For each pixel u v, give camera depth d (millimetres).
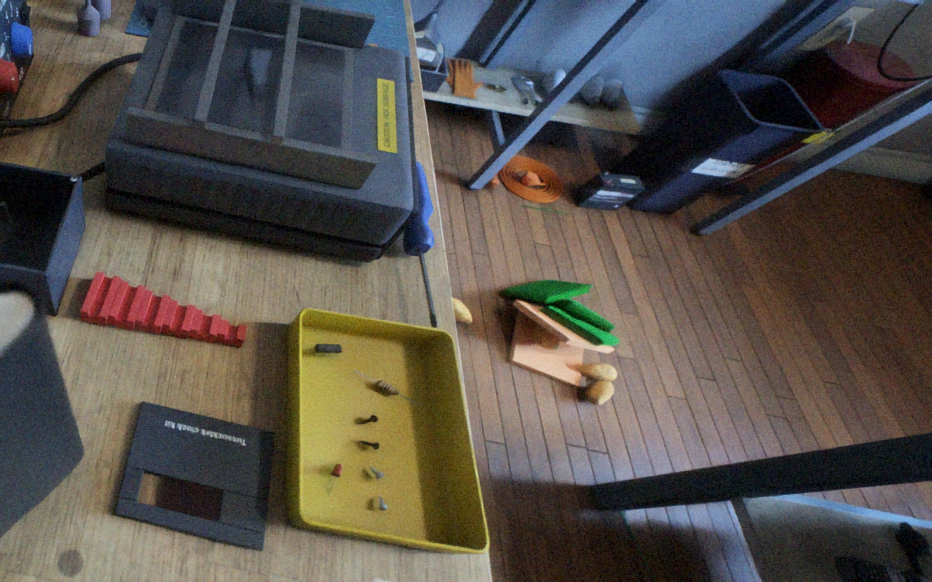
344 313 302
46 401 144
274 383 277
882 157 1583
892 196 1596
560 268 1370
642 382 1209
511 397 1169
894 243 1492
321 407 269
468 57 1566
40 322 109
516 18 1418
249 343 288
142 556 230
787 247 1459
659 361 1241
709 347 1270
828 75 1279
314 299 306
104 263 310
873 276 1422
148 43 327
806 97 1323
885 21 1285
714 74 1474
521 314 1253
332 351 276
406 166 282
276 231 307
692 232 1463
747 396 1206
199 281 307
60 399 154
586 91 1462
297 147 255
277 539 237
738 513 829
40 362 121
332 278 314
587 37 1451
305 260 320
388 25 457
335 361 283
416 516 244
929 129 1494
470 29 1493
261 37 330
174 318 285
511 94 1474
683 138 1354
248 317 297
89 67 405
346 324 283
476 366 1204
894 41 1319
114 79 399
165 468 245
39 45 416
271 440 255
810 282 1397
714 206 1526
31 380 124
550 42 1482
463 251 1380
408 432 265
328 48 329
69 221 273
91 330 286
